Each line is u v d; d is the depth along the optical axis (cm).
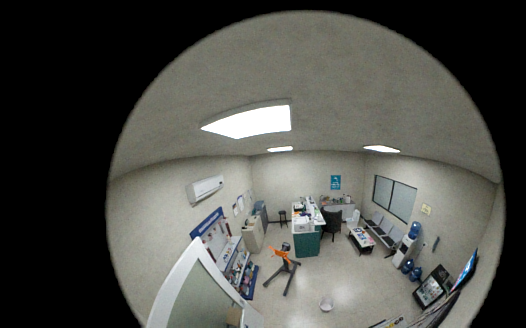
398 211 287.7
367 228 422.1
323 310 163.8
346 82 25.6
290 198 460.9
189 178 111.1
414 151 132.2
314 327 140.8
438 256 127.6
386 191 337.3
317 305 185.5
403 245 227.0
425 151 100.6
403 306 131.7
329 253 325.9
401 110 33.8
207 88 14.7
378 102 35.4
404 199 258.7
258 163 389.5
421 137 59.0
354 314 154.7
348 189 470.2
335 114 65.0
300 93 37.6
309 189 453.9
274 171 410.0
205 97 19.2
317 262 297.5
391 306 144.7
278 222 499.6
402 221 268.1
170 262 62.6
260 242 346.3
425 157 145.1
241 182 311.2
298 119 77.6
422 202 186.8
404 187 253.1
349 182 457.7
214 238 167.1
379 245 330.3
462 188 69.4
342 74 20.8
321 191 462.3
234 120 48.8
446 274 85.5
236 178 277.9
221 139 89.7
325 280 242.9
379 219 364.4
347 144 220.3
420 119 32.0
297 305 186.9
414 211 216.3
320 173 431.7
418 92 12.5
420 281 163.5
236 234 262.3
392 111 39.5
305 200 466.4
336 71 19.5
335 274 256.3
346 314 158.4
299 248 299.1
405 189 250.3
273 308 177.5
